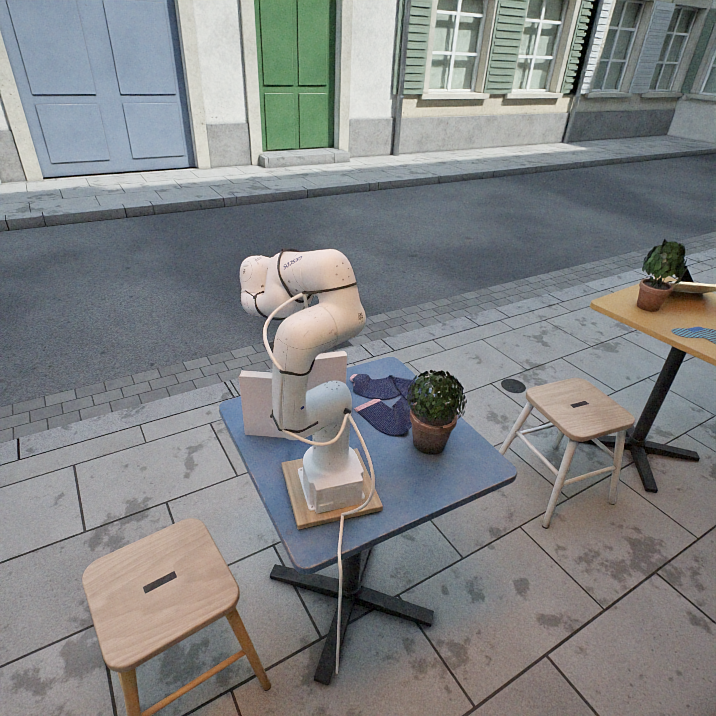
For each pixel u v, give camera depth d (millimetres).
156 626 1165
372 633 1621
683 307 2088
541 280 4142
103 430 2362
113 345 2993
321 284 850
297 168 6721
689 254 4860
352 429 1339
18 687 1441
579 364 3065
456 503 1147
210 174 6216
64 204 4924
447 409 1159
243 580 1755
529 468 2289
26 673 1473
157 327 3196
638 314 2011
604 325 3516
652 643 1637
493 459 1268
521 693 1492
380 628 1636
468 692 1487
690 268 4540
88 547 1835
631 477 2272
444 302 3705
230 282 3817
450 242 4819
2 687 1439
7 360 2810
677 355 2115
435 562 1853
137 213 5005
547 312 3646
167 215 5093
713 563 1907
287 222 5090
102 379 2703
